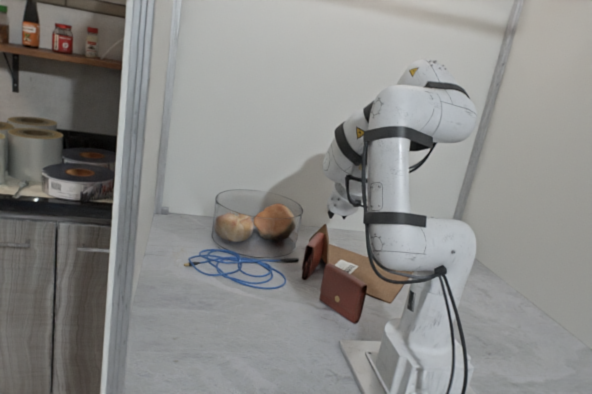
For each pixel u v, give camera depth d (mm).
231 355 811
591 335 1053
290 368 805
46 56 1671
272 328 912
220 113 1342
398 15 1351
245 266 1149
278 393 741
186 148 1355
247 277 1096
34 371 1626
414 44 1385
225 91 1326
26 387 1638
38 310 1561
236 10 1267
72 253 1527
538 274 1223
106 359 582
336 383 788
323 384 780
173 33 1238
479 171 1509
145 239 1105
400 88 706
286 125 1388
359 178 922
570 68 1191
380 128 698
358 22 1336
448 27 1389
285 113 1377
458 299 753
